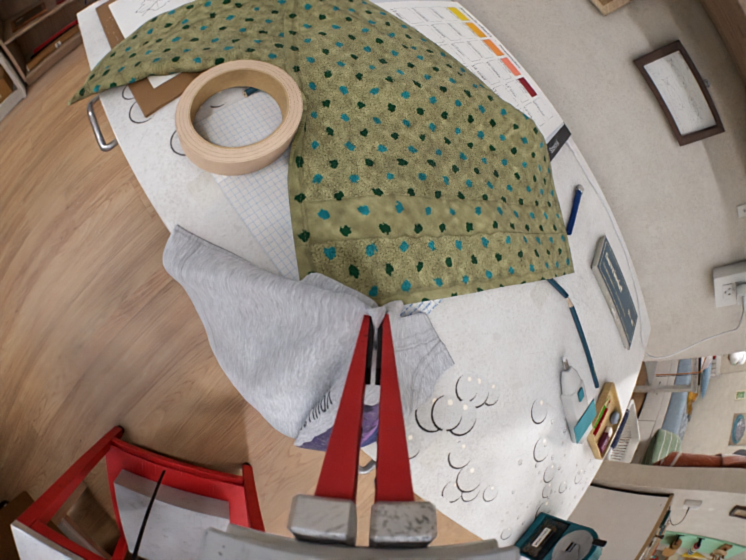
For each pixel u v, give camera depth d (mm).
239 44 206
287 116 207
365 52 259
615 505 886
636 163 366
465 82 290
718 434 1183
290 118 208
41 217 593
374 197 243
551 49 346
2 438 321
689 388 1193
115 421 665
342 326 150
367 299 218
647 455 1389
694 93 168
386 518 61
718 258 283
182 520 504
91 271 696
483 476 268
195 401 793
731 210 213
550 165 358
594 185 433
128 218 766
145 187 186
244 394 219
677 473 644
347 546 59
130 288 753
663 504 607
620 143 370
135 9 164
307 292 154
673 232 368
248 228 215
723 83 104
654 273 451
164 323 788
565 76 366
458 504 253
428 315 263
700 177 255
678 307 425
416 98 270
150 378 746
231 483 668
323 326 155
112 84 158
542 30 328
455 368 268
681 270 385
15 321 497
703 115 176
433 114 284
